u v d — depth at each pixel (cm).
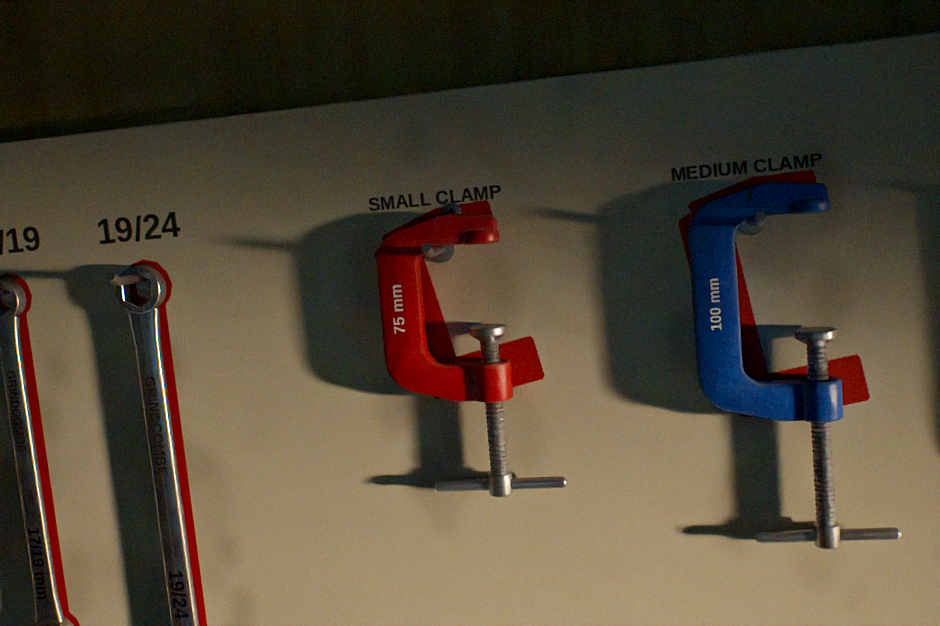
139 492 68.6
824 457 59.2
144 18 68.8
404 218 63.7
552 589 64.8
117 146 66.1
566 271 62.4
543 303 62.9
